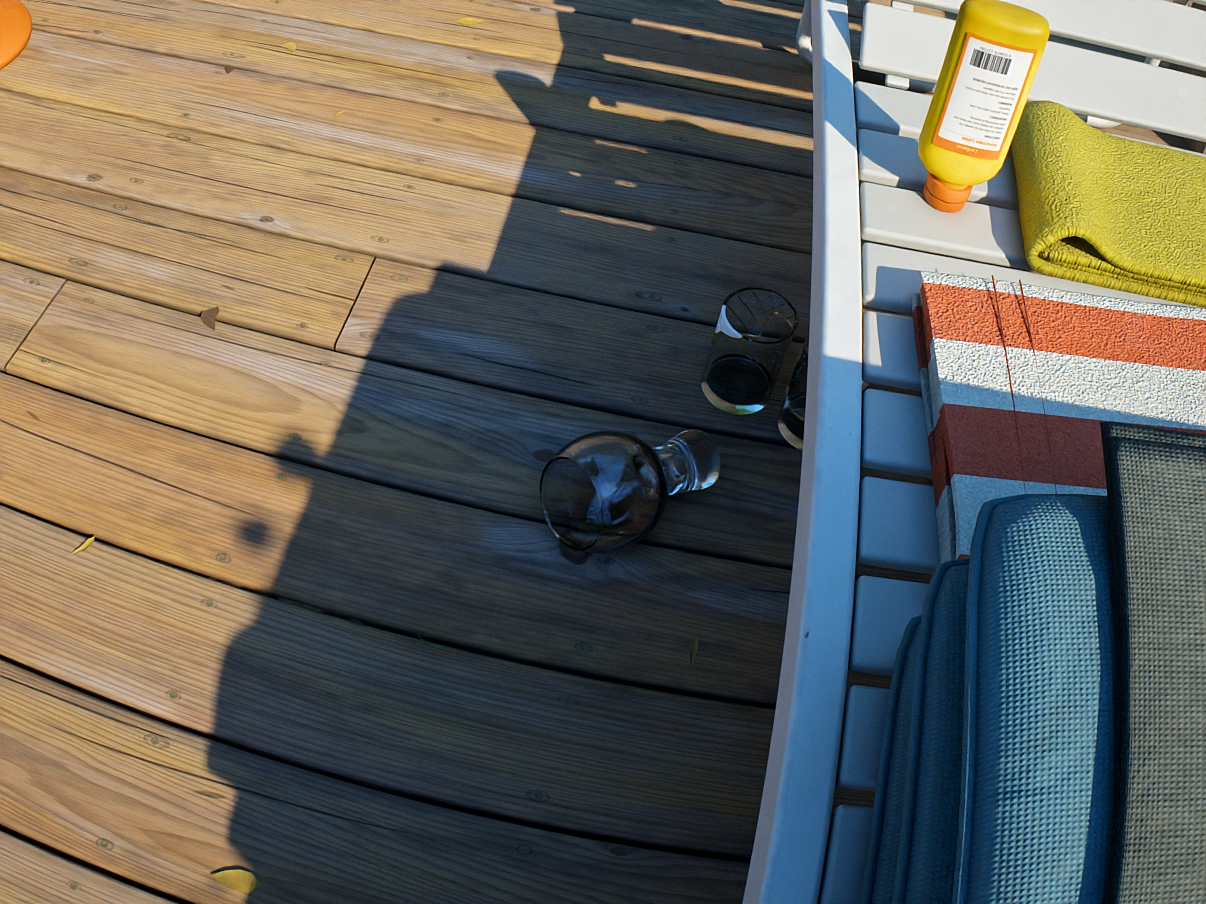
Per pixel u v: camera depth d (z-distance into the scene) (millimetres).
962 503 547
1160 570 351
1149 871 247
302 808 744
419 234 1284
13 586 894
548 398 1099
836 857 417
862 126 902
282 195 1334
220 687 830
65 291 1194
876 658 508
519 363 1130
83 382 1092
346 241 1272
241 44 1594
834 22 1022
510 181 1363
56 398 1072
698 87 1530
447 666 853
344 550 946
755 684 826
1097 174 793
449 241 1276
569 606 900
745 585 909
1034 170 792
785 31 1656
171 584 909
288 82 1521
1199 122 882
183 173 1363
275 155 1394
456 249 1265
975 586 392
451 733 802
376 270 1236
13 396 1071
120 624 873
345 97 1496
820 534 577
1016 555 389
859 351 690
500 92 1512
